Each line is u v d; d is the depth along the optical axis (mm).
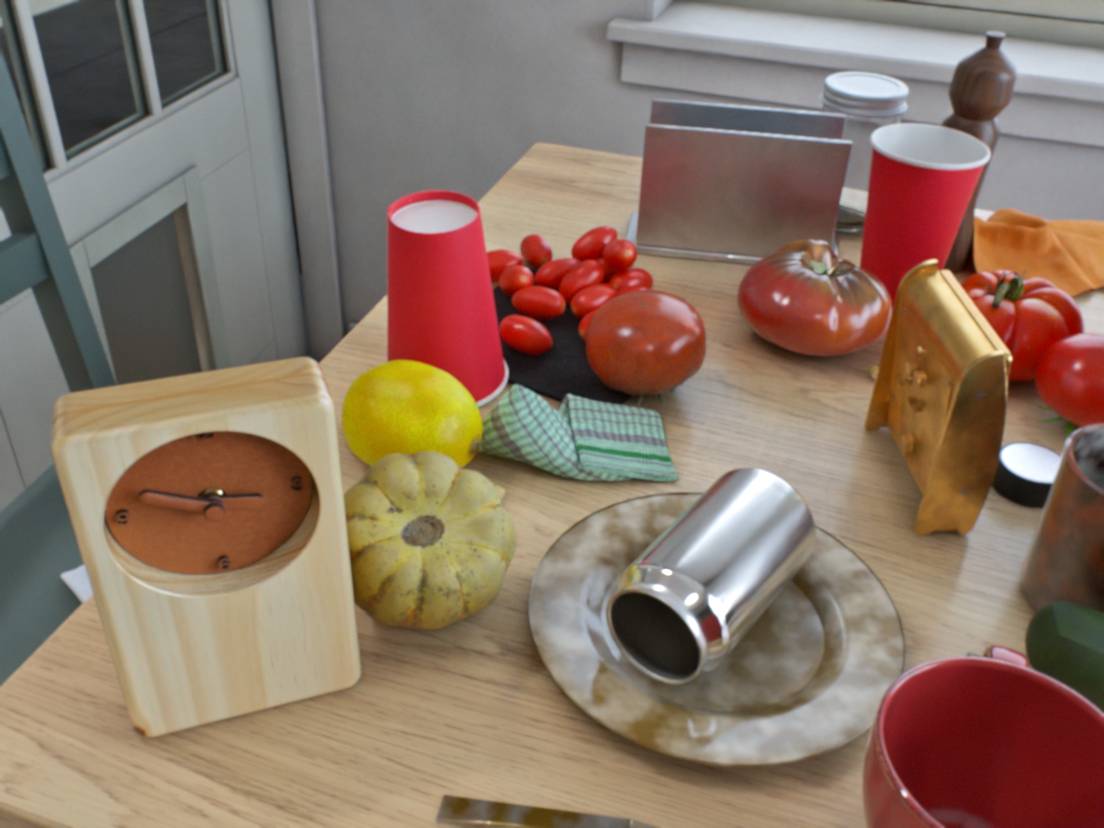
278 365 454
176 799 485
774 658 561
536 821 472
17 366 1389
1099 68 1490
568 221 1008
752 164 893
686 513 567
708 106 938
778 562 550
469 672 552
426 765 504
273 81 1864
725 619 514
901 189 818
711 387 780
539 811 477
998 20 1602
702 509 560
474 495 538
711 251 944
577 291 853
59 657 552
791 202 907
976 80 849
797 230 920
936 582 618
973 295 785
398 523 531
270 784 493
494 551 535
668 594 513
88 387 1180
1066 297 775
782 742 504
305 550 478
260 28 1792
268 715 525
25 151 1050
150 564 470
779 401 768
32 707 525
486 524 536
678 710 520
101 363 1186
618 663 552
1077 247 958
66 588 1017
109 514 449
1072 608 526
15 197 1058
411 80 1802
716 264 944
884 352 704
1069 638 514
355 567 524
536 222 1004
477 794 492
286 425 438
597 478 681
